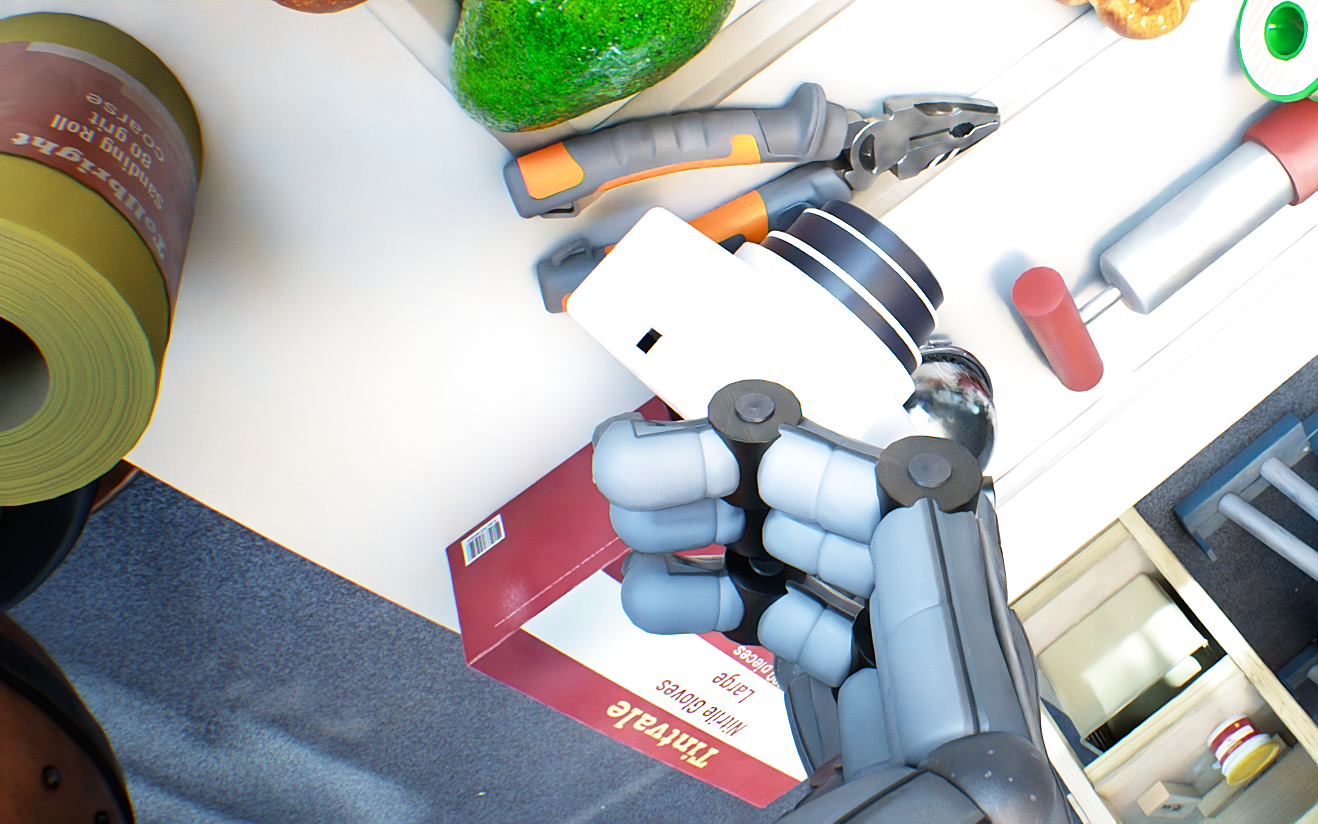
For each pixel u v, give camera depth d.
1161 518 2.289
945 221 0.457
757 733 0.495
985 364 0.525
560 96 0.279
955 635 0.101
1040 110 0.449
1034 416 0.571
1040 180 0.473
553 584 0.378
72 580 1.014
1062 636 2.143
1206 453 2.228
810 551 0.132
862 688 0.132
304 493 0.357
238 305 0.305
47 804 0.241
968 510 0.118
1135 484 0.669
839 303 0.335
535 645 0.380
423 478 0.384
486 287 0.356
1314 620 3.226
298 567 1.194
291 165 0.293
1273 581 2.848
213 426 0.322
